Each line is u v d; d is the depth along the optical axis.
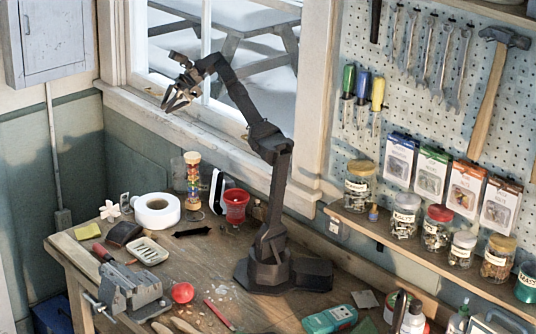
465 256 1.655
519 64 1.478
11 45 2.420
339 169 1.996
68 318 2.928
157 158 2.743
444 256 1.733
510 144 1.560
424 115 1.717
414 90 1.715
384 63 1.757
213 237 2.247
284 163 1.868
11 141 2.678
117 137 2.928
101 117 2.965
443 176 1.692
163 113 2.563
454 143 1.676
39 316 2.988
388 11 1.694
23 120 2.683
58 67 2.607
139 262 2.105
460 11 1.545
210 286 2.019
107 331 2.364
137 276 1.842
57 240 2.155
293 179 2.160
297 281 2.024
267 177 2.201
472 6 1.291
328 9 1.838
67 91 2.786
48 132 2.793
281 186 1.907
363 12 1.752
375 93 1.767
